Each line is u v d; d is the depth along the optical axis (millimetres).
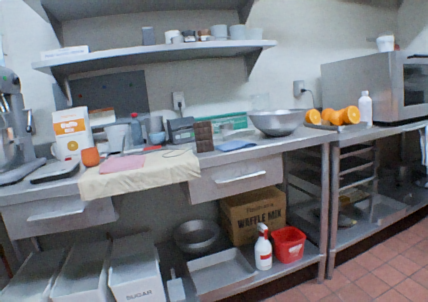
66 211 710
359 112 1144
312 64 1694
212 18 1417
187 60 1416
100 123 1297
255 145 913
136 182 763
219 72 1489
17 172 775
